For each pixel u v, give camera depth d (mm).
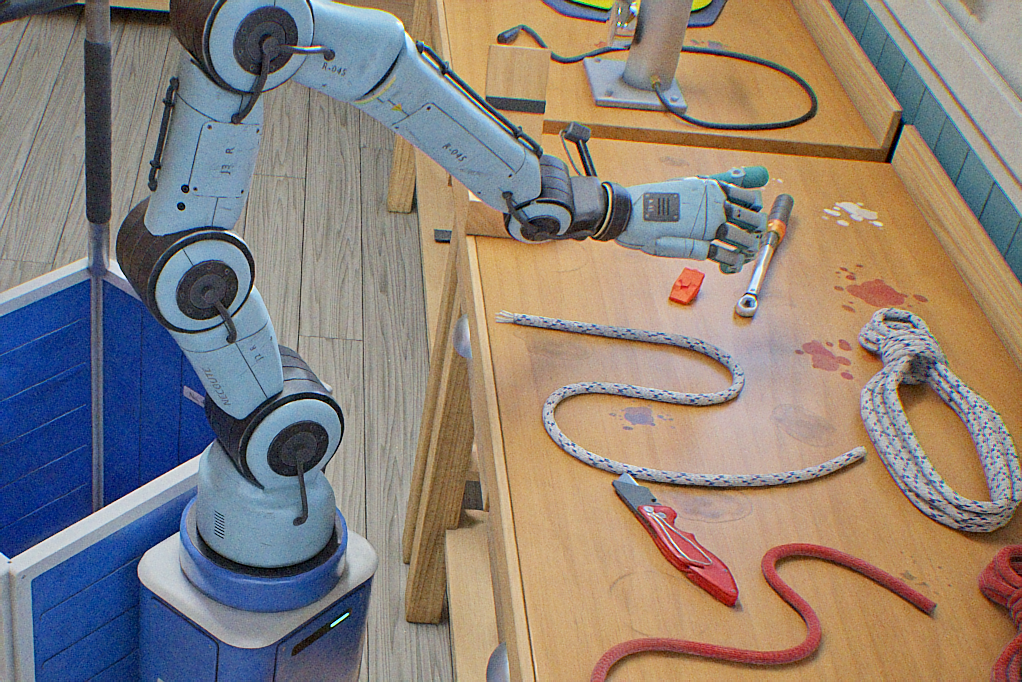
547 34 2488
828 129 2283
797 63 2480
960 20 2094
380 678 2573
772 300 1864
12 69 4373
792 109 2331
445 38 2439
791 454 1610
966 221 1948
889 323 1795
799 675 1345
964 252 1947
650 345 1758
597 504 1514
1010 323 1812
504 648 1477
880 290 1906
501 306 1799
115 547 1813
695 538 1485
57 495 2431
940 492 1530
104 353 2322
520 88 1975
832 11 2511
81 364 2315
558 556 1446
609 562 1445
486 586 2444
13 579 1697
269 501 1680
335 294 3544
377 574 2781
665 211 1666
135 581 1881
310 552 1735
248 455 1631
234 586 1724
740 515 1520
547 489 1527
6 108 4170
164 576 1781
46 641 1801
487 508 1758
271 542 1702
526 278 1856
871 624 1407
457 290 2312
